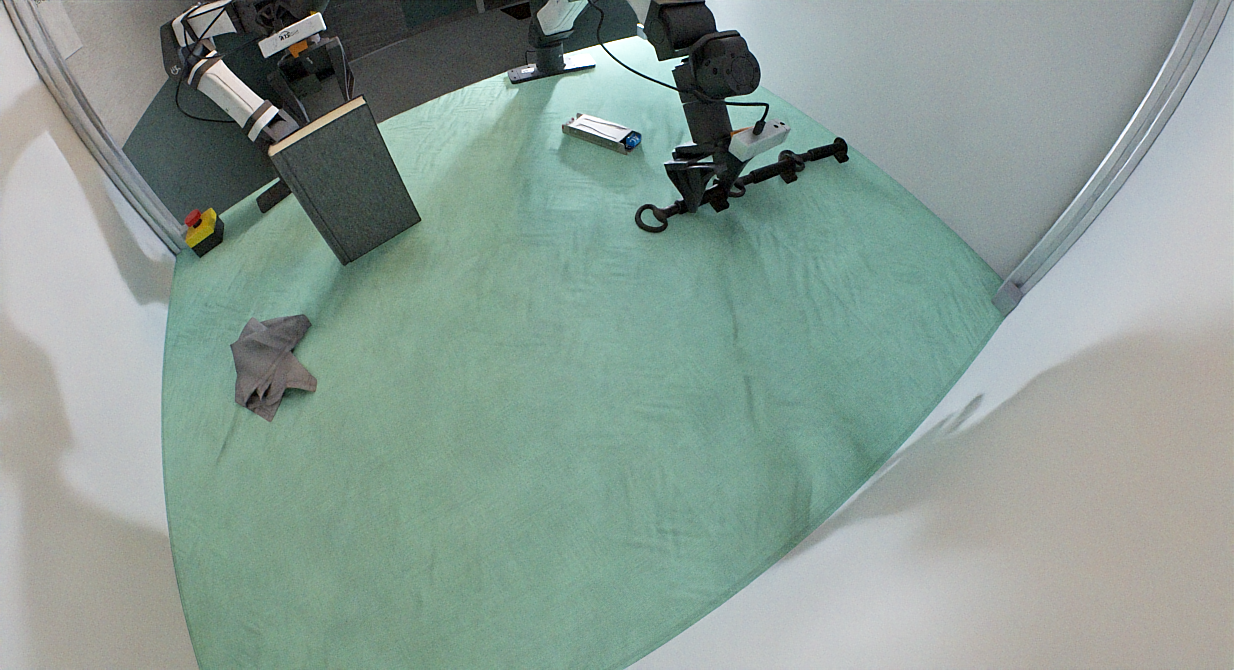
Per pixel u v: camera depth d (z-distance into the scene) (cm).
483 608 37.4
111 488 30.3
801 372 50.1
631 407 48.4
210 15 37.9
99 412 32.8
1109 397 10.4
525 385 49.9
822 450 45.1
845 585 19.7
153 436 43.1
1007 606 7.6
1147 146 24.2
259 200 70.1
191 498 40.8
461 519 42.1
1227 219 5.8
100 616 19.1
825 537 33.9
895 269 58.3
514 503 43.0
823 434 46.1
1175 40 14.5
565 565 39.8
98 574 22.0
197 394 49.0
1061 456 11.2
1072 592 5.7
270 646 32.7
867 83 63.3
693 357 51.4
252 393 49.0
